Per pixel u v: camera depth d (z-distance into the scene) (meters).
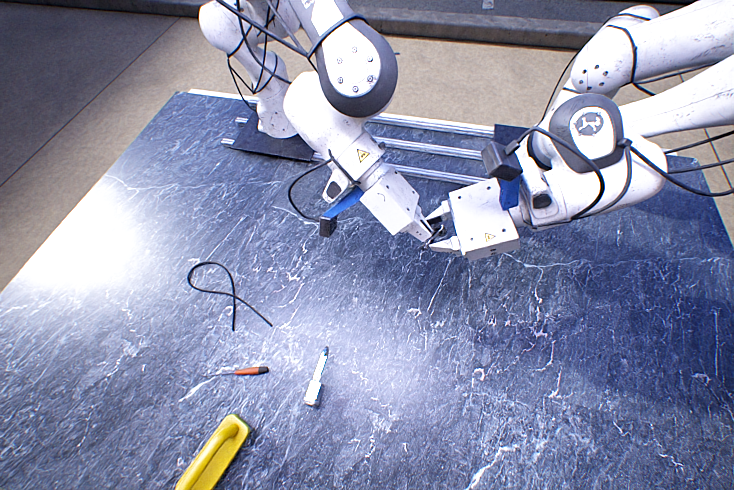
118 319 0.767
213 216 0.917
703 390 0.634
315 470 0.594
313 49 0.366
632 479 0.567
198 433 0.634
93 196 0.978
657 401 0.628
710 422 0.606
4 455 0.630
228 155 1.046
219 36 0.749
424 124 1.053
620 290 0.748
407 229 0.514
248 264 0.829
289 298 0.775
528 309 0.735
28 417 0.663
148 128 1.136
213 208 0.932
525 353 0.685
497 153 0.379
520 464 0.585
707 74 0.417
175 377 0.692
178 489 0.517
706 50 0.527
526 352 0.686
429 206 0.901
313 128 0.465
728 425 0.602
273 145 1.023
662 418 0.613
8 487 0.602
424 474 0.584
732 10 0.492
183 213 0.927
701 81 0.422
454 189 0.929
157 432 0.639
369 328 0.728
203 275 0.819
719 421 0.606
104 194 0.980
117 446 0.629
